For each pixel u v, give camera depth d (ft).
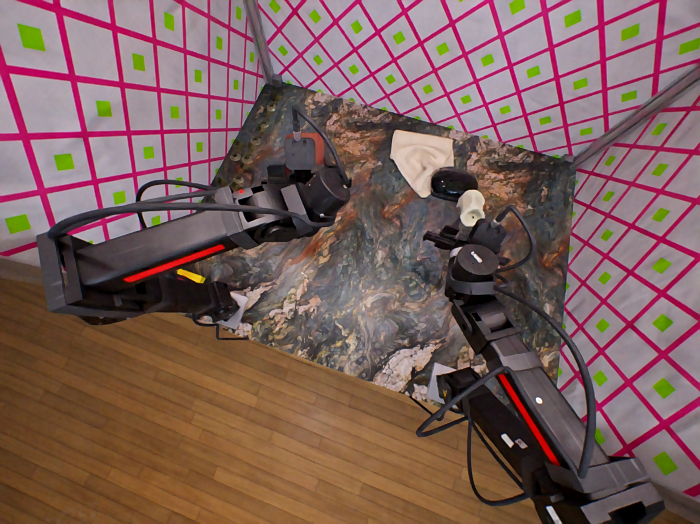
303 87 3.219
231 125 2.852
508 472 1.419
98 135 1.633
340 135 3.028
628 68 2.070
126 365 4.629
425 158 2.828
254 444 4.324
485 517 4.099
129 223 2.032
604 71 2.136
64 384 4.528
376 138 3.025
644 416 1.640
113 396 4.488
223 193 1.152
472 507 4.132
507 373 1.238
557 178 2.913
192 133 2.358
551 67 2.225
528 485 1.271
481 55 2.308
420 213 2.765
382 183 2.859
